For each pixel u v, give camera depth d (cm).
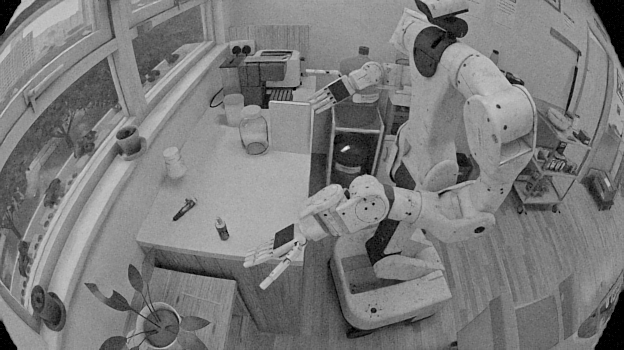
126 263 71.5
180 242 78.4
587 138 136.2
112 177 66.4
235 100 115.4
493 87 41.2
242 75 120.9
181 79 112.5
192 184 96.2
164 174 97.6
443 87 53.5
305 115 96.6
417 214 59.6
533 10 117.8
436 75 54.5
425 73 57.5
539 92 166.1
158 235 79.6
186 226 82.8
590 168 210.1
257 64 117.7
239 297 88.9
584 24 91.0
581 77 137.7
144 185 83.7
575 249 161.5
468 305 145.8
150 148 86.2
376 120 180.8
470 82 43.9
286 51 144.0
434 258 132.6
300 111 95.8
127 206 73.7
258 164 104.3
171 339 55.8
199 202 90.2
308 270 169.5
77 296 46.0
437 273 123.5
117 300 47.7
